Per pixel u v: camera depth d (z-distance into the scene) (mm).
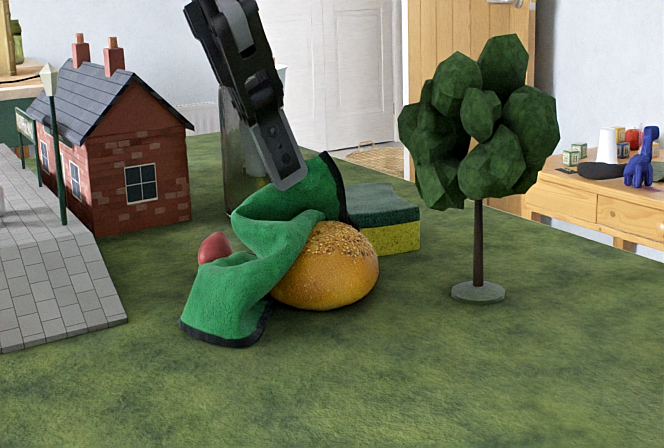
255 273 443
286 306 494
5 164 779
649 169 2238
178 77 3220
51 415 378
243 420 365
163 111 666
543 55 3182
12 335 455
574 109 3075
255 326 458
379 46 6119
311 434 351
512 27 3080
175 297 517
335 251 481
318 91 5904
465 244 593
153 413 375
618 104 2887
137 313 494
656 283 502
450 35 3443
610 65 2896
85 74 745
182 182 684
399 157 4580
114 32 3065
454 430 349
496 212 671
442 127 460
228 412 373
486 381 390
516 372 397
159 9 3137
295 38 5745
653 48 2727
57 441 355
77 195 687
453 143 469
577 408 362
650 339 426
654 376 387
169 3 3153
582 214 2402
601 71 2936
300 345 439
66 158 708
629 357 407
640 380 384
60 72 821
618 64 2864
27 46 2917
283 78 844
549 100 463
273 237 464
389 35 6137
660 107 2732
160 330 467
